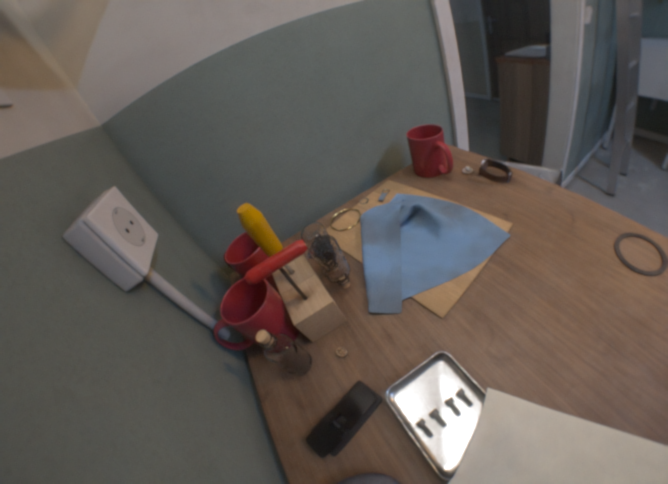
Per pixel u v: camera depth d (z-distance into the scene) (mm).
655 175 1094
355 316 354
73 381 104
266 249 320
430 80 540
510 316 270
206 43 318
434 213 408
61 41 207
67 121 213
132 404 137
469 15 2205
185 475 131
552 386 193
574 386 182
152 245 248
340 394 276
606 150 1449
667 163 1043
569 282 262
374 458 209
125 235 204
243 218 285
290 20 354
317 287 340
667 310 173
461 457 181
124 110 307
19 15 154
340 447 225
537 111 1242
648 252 228
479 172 466
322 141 505
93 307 157
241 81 377
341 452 223
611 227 281
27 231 120
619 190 1164
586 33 745
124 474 93
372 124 536
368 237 442
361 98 493
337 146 526
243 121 415
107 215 189
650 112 1227
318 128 487
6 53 131
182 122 365
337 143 523
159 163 377
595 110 1166
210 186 444
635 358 165
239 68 364
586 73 899
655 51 790
